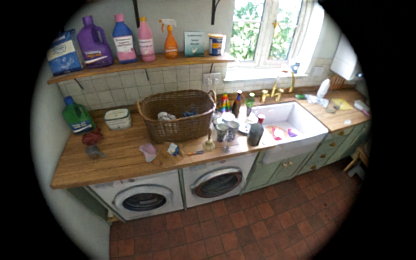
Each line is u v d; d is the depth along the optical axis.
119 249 1.202
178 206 1.442
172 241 1.293
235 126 1.010
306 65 1.411
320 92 1.503
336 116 1.280
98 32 0.824
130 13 0.811
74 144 0.957
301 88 1.567
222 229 1.383
